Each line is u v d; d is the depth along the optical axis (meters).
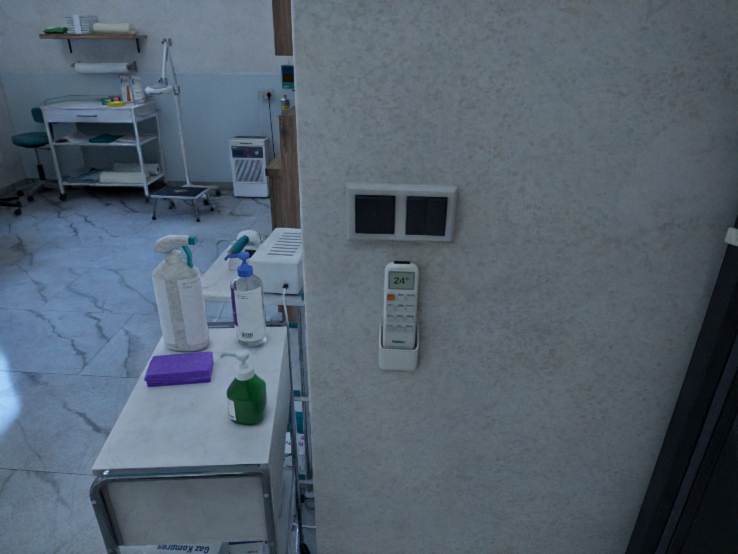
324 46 0.658
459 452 0.929
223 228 4.354
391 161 0.715
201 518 0.921
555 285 0.778
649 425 0.878
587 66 0.648
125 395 2.362
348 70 0.668
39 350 2.683
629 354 0.821
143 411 0.990
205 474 0.847
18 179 5.360
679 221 0.725
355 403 0.896
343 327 0.833
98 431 2.147
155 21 4.747
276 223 2.635
